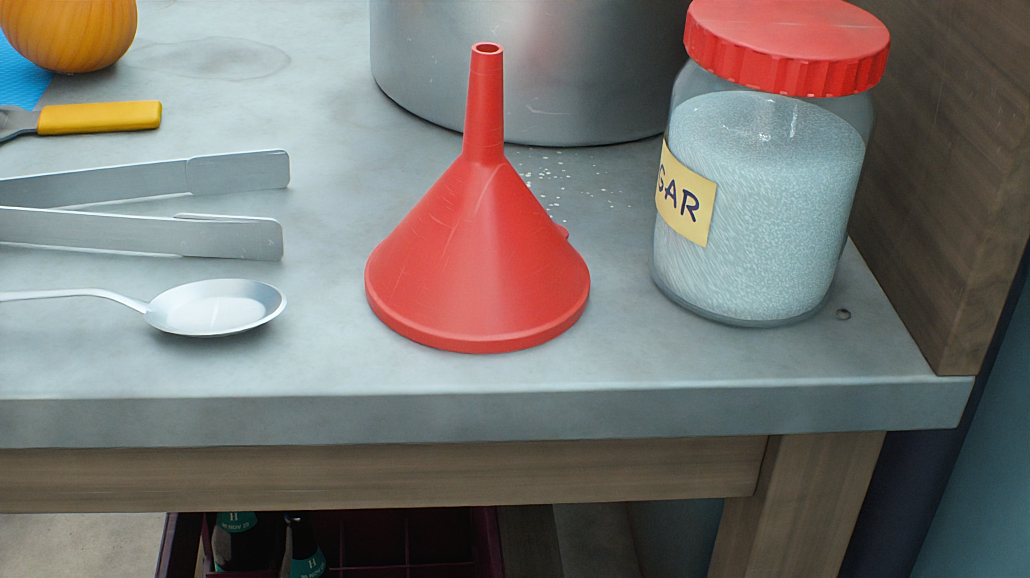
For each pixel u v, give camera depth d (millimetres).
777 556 526
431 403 420
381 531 1161
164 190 518
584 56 552
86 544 1415
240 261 479
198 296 448
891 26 476
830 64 393
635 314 465
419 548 1183
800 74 394
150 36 684
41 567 1376
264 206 519
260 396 410
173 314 439
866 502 586
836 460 491
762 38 403
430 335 433
